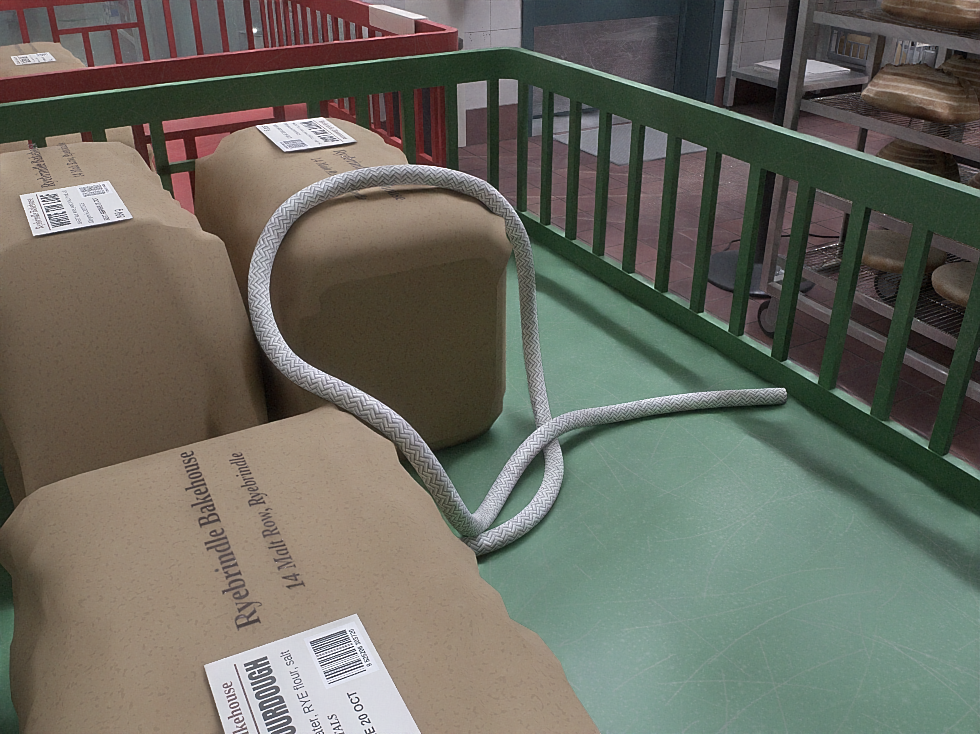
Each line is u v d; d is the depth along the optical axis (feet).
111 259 1.529
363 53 2.921
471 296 1.728
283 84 2.487
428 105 10.699
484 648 0.961
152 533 1.100
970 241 1.575
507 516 1.691
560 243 2.796
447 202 1.695
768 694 1.321
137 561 1.057
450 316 1.726
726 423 1.966
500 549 1.610
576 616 1.465
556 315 2.437
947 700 1.303
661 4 13.803
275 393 1.771
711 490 1.757
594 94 2.455
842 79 13.261
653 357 2.229
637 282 2.491
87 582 1.018
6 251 1.474
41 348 1.475
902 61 14.001
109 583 1.022
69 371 1.489
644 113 2.288
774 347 2.084
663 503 1.722
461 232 1.669
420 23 3.259
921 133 5.667
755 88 14.560
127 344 1.530
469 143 12.457
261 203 1.775
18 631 1.051
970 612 1.459
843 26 5.984
